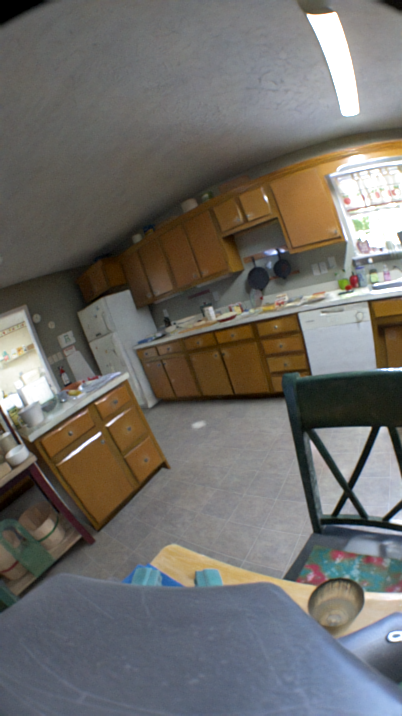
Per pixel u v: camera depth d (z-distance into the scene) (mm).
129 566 1207
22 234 1696
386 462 1319
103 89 586
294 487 1471
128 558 1270
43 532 1226
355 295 1772
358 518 621
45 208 1516
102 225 2491
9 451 1217
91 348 3610
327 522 680
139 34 275
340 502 638
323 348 2079
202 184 2331
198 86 768
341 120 1209
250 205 2093
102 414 1624
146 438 1916
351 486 600
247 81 763
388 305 1637
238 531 1295
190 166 1829
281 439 1992
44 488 1251
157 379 3377
